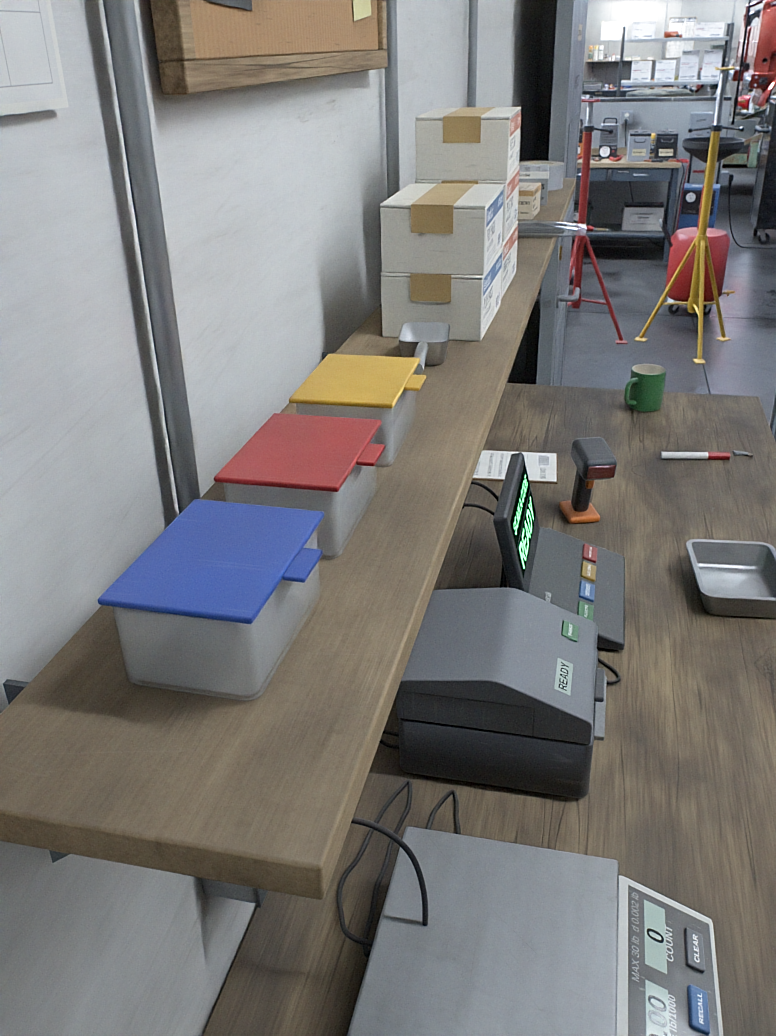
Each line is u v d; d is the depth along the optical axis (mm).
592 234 7770
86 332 555
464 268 941
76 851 387
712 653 1327
